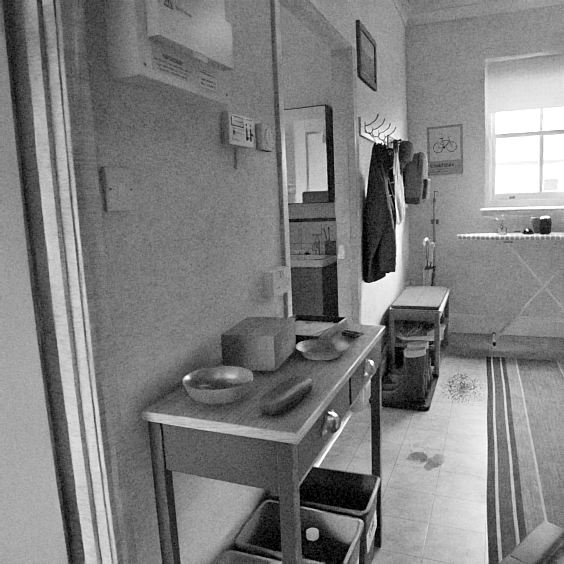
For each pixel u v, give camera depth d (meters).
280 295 1.770
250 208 1.536
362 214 2.882
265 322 1.359
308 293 3.221
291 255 3.554
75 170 0.870
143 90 1.050
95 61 0.918
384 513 1.932
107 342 0.944
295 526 0.934
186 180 1.210
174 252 1.170
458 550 1.698
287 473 0.920
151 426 1.029
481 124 4.167
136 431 1.053
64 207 0.881
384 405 2.943
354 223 2.730
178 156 1.176
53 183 0.870
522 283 4.243
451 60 4.175
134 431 1.047
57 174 0.876
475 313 4.433
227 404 1.038
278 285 1.660
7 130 0.848
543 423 2.610
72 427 0.945
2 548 0.938
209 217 1.313
